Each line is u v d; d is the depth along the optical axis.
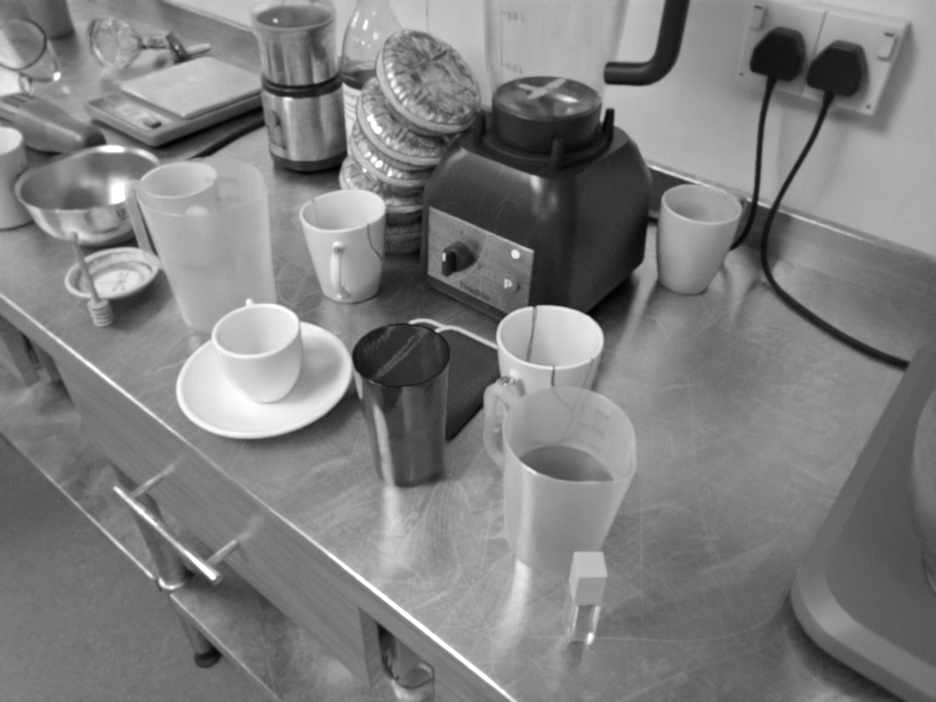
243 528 0.699
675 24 0.610
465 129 0.770
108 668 1.426
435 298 0.835
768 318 0.818
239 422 0.671
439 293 0.842
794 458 0.664
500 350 0.623
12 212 0.914
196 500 0.753
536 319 0.671
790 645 0.530
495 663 0.517
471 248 0.756
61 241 0.911
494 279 0.756
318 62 0.967
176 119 1.124
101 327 0.787
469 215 0.739
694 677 0.511
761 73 0.776
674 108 0.915
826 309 0.832
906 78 0.744
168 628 1.490
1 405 1.576
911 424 0.637
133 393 0.713
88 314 0.803
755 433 0.686
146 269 0.849
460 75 0.771
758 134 0.813
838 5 0.749
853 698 0.502
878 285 0.849
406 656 0.697
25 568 1.587
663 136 0.943
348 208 0.828
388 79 0.732
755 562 0.582
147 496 1.120
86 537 1.648
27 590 1.548
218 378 0.716
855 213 0.841
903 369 0.757
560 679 0.509
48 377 1.008
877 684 0.510
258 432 0.643
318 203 0.810
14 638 1.468
